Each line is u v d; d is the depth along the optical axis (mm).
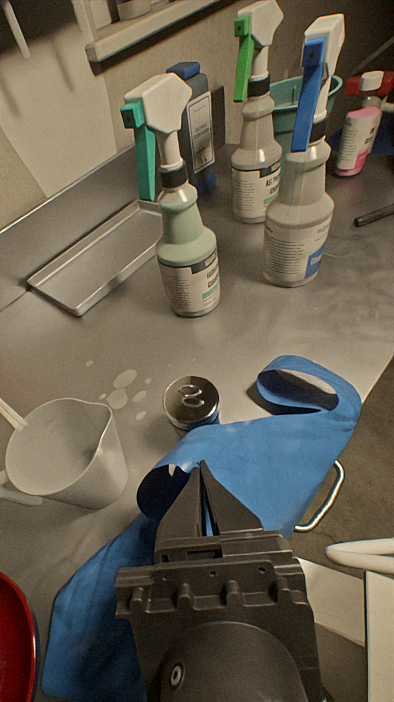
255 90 488
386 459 1138
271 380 412
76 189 651
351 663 511
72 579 314
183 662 118
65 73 555
